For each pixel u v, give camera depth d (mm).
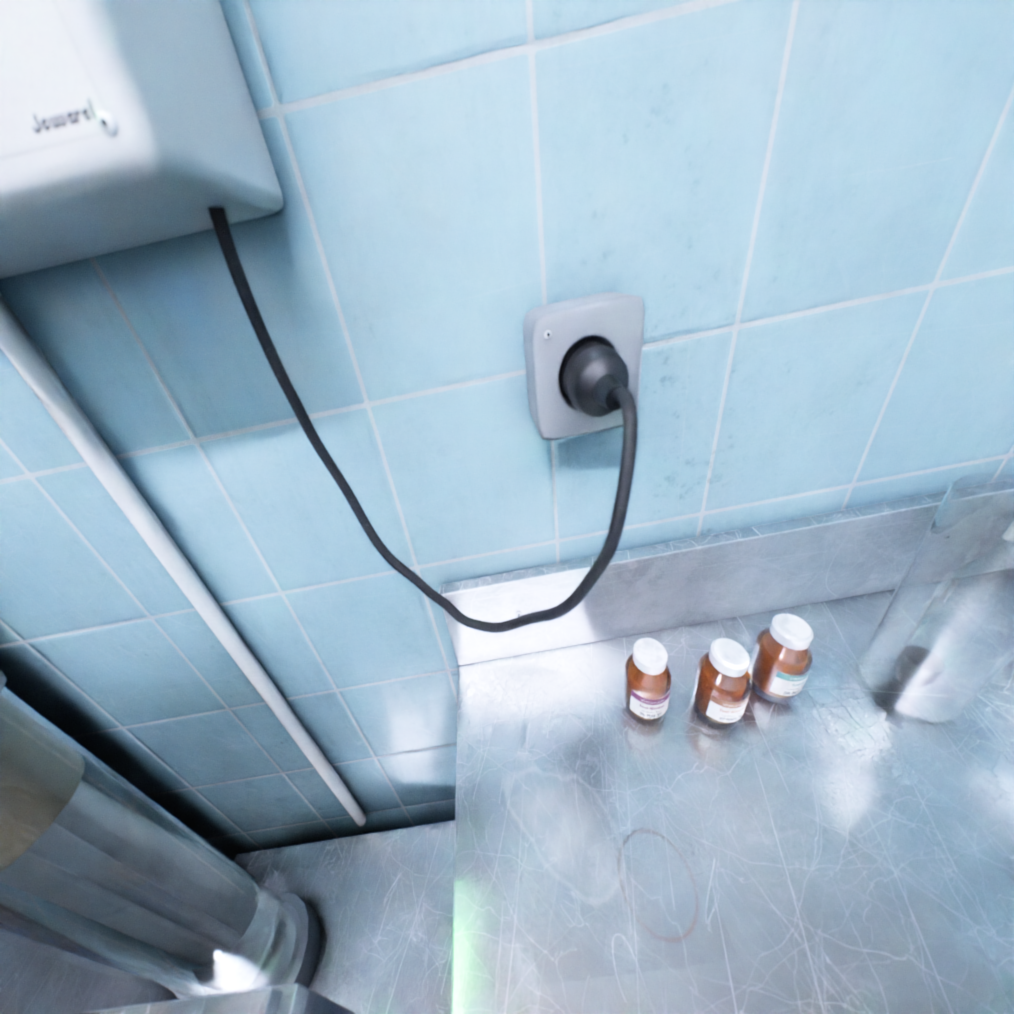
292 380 263
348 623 385
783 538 336
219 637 357
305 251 226
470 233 226
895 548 350
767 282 249
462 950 231
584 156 212
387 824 624
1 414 263
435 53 188
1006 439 321
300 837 629
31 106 114
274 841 631
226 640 361
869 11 190
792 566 354
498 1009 210
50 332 240
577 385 207
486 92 196
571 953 222
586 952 221
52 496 296
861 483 335
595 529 343
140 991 438
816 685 318
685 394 284
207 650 393
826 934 210
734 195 225
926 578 373
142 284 230
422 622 391
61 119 116
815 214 232
